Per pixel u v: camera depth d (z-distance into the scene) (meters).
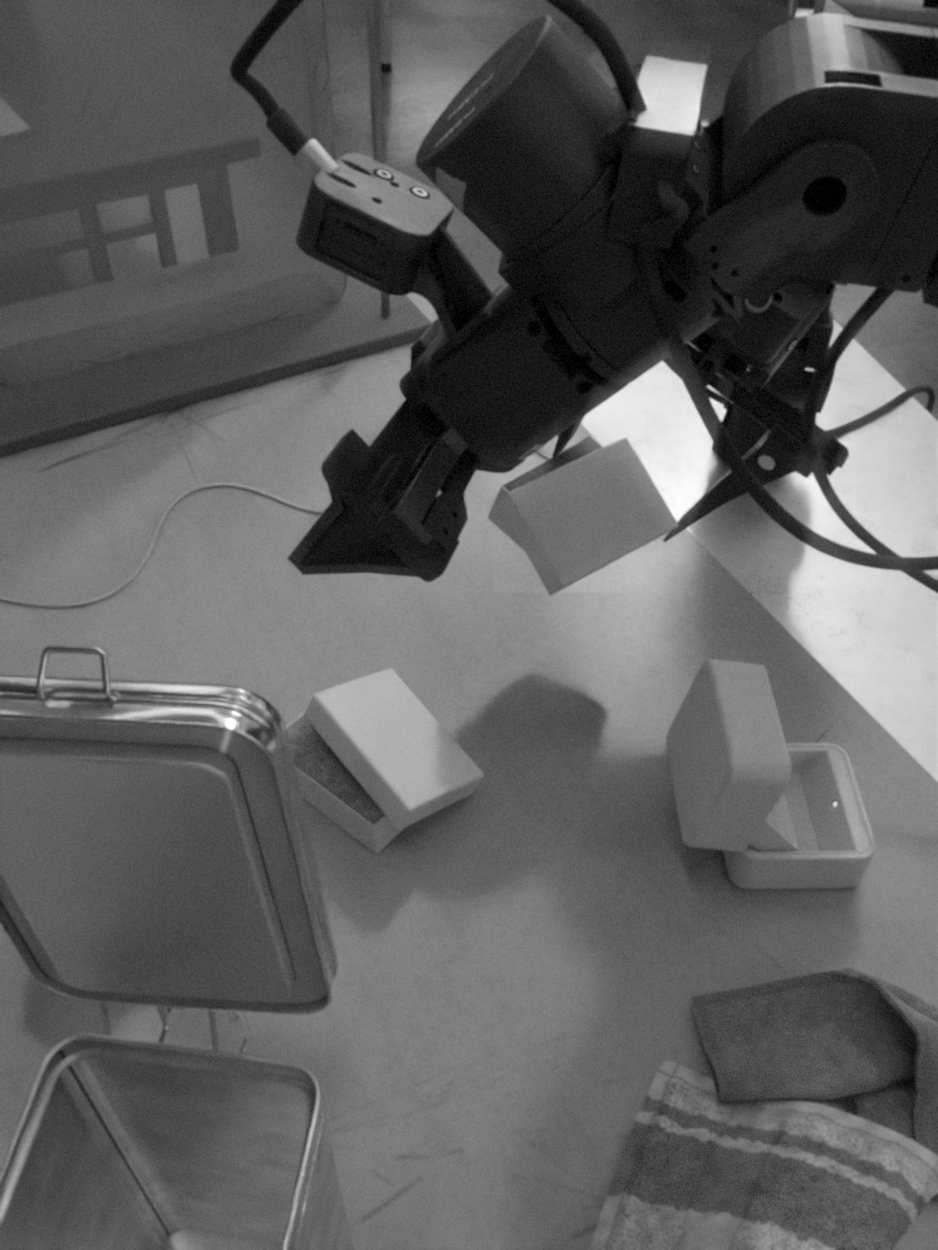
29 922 0.285
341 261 0.416
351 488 0.415
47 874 0.268
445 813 0.594
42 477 0.778
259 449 0.803
